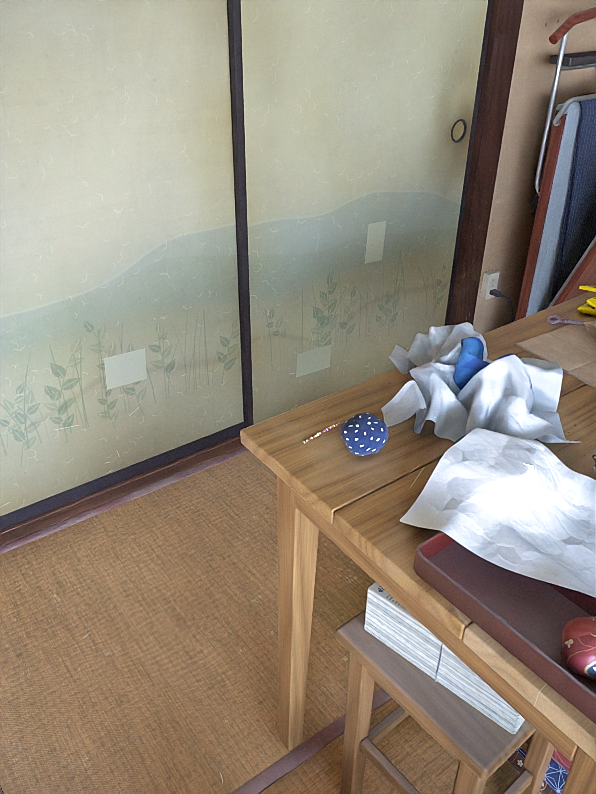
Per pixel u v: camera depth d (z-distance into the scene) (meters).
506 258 2.473
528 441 0.844
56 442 1.753
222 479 1.945
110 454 1.869
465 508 0.757
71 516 1.810
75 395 1.726
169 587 1.613
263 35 1.568
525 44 2.060
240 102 1.605
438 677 0.913
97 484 1.886
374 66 1.786
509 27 1.975
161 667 1.431
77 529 1.771
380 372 2.348
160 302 1.755
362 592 1.605
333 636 1.501
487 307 2.535
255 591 1.605
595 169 2.172
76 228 1.542
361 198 1.956
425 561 0.696
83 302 1.630
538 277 2.284
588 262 2.098
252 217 1.765
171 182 1.629
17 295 1.529
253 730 1.317
